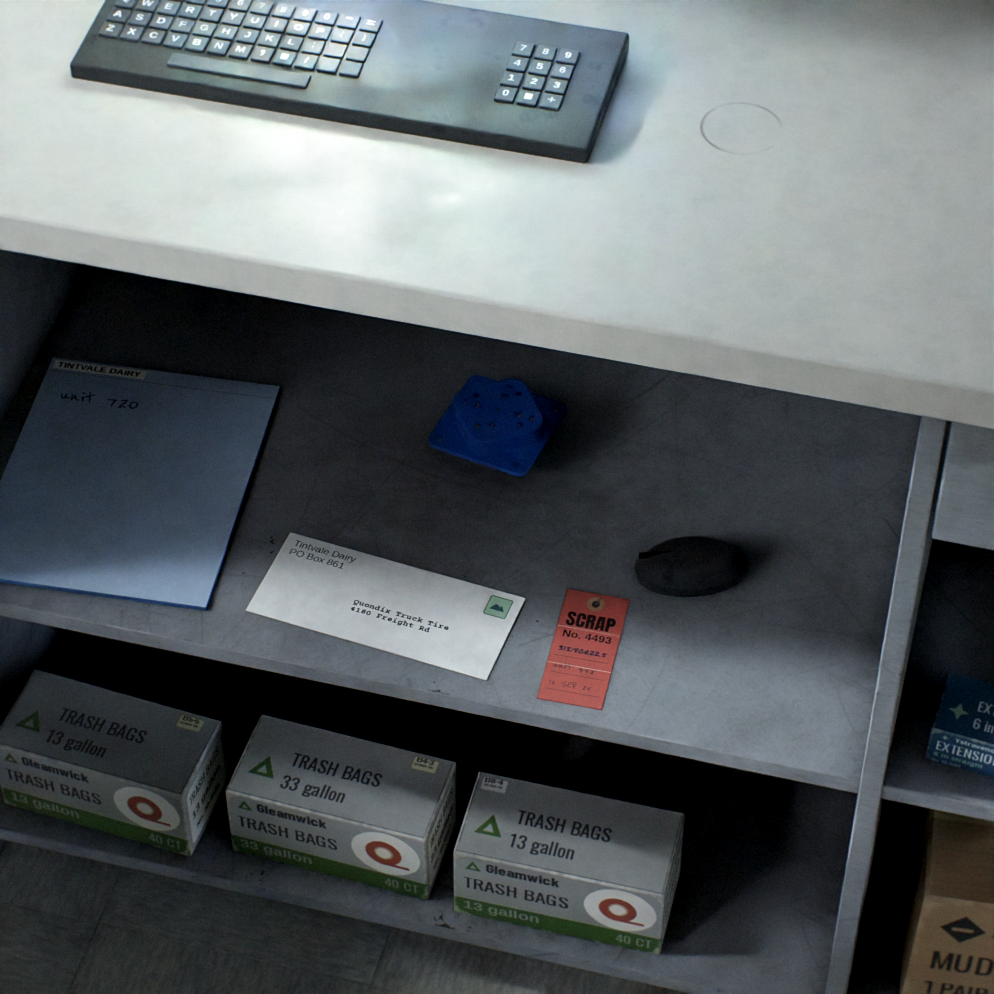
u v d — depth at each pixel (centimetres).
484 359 267.9
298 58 214.7
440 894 268.5
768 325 195.5
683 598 245.7
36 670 275.4
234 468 256.7
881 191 206.0
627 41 216.2
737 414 262.4
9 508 253.2
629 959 263.1
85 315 272.6
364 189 206.3
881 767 228.2
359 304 201.2
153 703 272.4
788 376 194.9
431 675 239.4
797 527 251.9
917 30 220.2
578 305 197.1
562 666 240.0
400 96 211.9
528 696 237.7
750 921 266.2
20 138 210.8
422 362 267.6
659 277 199.2
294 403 263.6
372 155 209.2
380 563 248.6
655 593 246.2
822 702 237.2
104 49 216.2
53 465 257.1
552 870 257.9
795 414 262.3
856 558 249.1
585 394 264.4
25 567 247.9
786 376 195.0
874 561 248.8
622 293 198.0
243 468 256.7
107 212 204.5
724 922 266.1
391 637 242.4
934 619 243.9
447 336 270.2
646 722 235.7
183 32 217.2
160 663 289.6
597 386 265.1
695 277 199.2
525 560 249.0
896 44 218.9
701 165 208.2
